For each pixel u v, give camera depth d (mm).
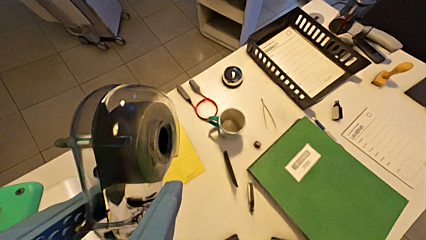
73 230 62
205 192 392
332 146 408
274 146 400
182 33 1565
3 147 1152
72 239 62
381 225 350
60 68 1381
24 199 115
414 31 643
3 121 1213
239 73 469
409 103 491
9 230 51
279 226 372
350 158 399
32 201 116
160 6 1679
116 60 1430
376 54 542
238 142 439
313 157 394
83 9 1183
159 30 1569
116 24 1420
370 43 537
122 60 1434
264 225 372
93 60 1421
